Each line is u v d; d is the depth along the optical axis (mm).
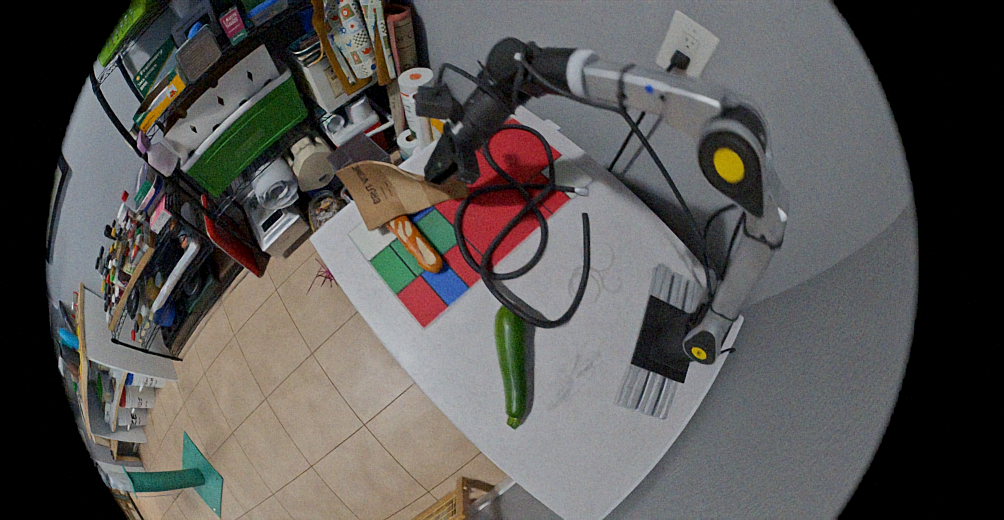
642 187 659
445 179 437
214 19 374
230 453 885
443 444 1009
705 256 329
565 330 498
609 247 552
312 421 1009
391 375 1098
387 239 550
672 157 525
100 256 402
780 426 210
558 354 484
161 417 847
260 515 770
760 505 132
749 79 258
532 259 529
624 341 490
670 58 344
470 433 438
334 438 991
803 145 230
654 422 436
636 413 444
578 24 452
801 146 236
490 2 547
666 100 183
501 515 700
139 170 528
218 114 633
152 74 292
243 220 1334
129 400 588
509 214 569
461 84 925
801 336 282
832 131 151
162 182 601
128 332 672
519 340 446
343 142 1135
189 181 888
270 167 973
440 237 552
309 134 1231
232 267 1133
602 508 379
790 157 271
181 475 588
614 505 379
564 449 427
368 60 796
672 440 419
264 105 769
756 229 180
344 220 566
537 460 421
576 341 492
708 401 450
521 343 447
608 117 594
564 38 508
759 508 129
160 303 758
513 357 439
